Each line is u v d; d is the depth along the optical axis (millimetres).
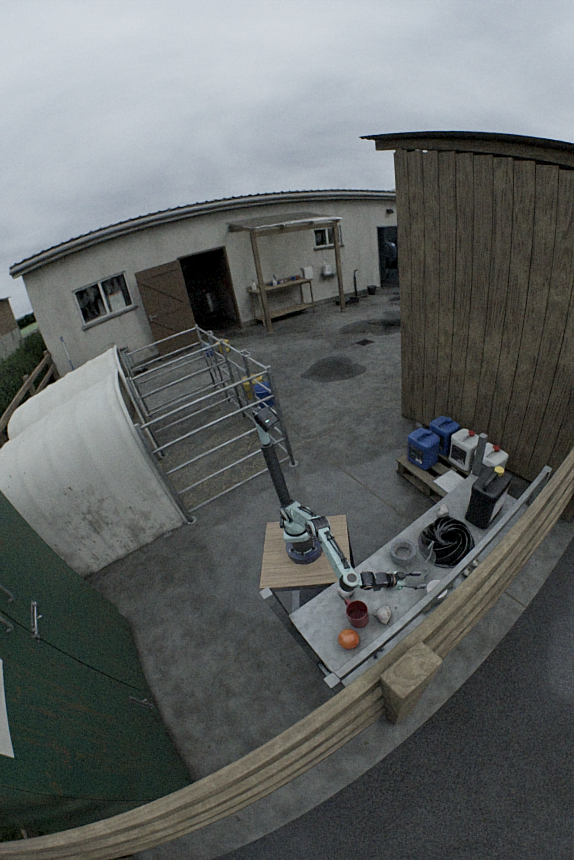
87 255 4157
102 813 431
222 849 660
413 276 2552
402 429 3400
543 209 1482
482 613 1482
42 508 1619
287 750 497
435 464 2714
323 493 2731
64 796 292
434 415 3192
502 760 1051
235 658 1617
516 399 2359
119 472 1986
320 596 1223
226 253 6091
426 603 917
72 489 1760
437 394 3024
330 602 1200
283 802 942
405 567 1310
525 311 1969
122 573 2075
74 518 1831
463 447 2512
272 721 1317
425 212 2119
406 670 579
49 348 4386
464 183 1755
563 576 1882
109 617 1462
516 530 911
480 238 1919
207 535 2407
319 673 1556
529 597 1809
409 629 1087
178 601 1918
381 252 10384
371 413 3691
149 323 5488
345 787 1024
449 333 2572
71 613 1087
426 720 1300
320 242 12508
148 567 2139
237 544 2332
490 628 1688
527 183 1451
